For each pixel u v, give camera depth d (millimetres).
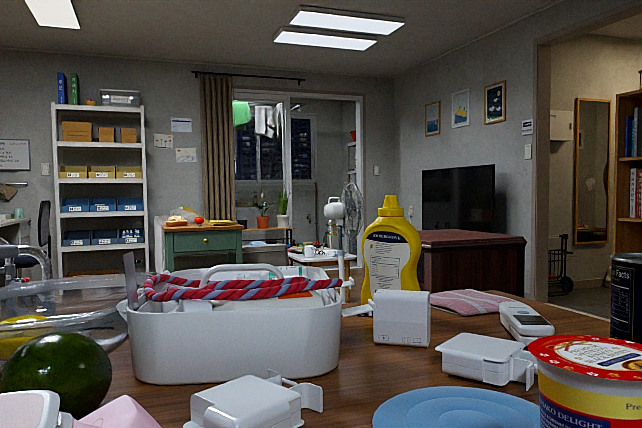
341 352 610
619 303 538
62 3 3538
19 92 4779
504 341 547
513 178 4251
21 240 4510
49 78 4861
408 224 771
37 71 4822
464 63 4830
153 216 5262
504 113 4305
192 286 729
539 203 4016
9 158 4769
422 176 5209
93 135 5022
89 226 5053
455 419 405
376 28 4170
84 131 4860
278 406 396
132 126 5145
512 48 4211
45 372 378
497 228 4462
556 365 241
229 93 5406
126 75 5100
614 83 4688
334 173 7740
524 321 632
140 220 5219
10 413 287
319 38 4421
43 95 4851
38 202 4883
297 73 5727
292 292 569
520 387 495
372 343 645
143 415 350
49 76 4860
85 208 4702
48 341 400
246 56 5152
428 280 1556
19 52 4762
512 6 3847
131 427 330
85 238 4989
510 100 4254
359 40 4494
